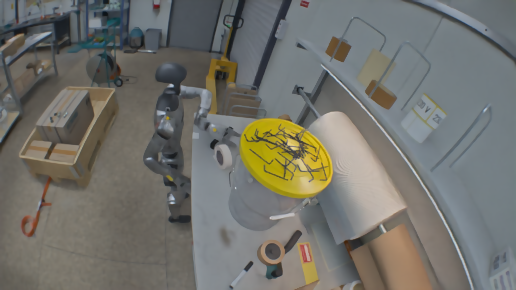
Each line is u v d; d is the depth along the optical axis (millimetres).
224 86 3325
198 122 909
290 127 705
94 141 1444
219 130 952
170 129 732
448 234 397
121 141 1784
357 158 636
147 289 955
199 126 907
